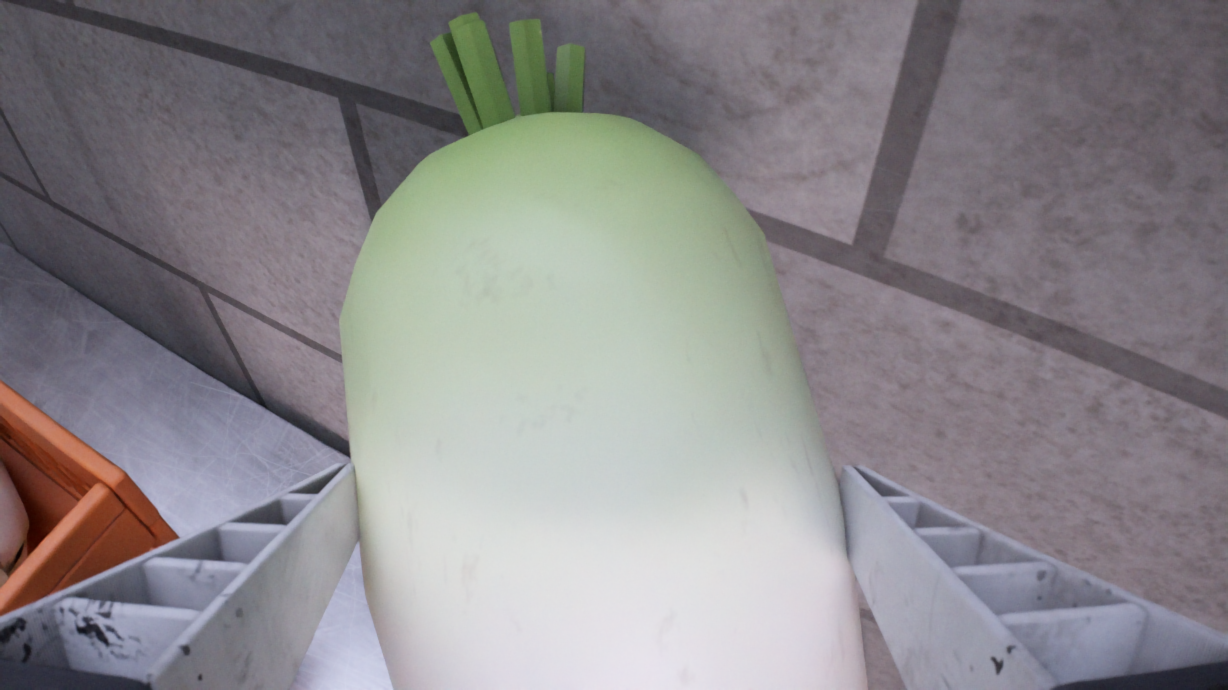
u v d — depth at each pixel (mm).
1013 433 236
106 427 554
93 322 627
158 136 398
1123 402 206
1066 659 86
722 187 143
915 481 276
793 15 184
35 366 595
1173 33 140
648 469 118
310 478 133
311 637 116
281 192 368
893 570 114
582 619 115
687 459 119
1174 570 236
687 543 117
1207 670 70
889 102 187
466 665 120
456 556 120
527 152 130
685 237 125
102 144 445
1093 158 168
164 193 442
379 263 133
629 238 121
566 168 127
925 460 266
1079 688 70
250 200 390
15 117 499
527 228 122
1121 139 161
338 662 442
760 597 120
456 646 120
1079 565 259
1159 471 214
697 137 225
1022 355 215
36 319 630
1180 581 238
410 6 245
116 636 85
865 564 127
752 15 190
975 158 184
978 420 241
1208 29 136
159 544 398
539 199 124
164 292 560
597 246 120
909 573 108
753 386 126
